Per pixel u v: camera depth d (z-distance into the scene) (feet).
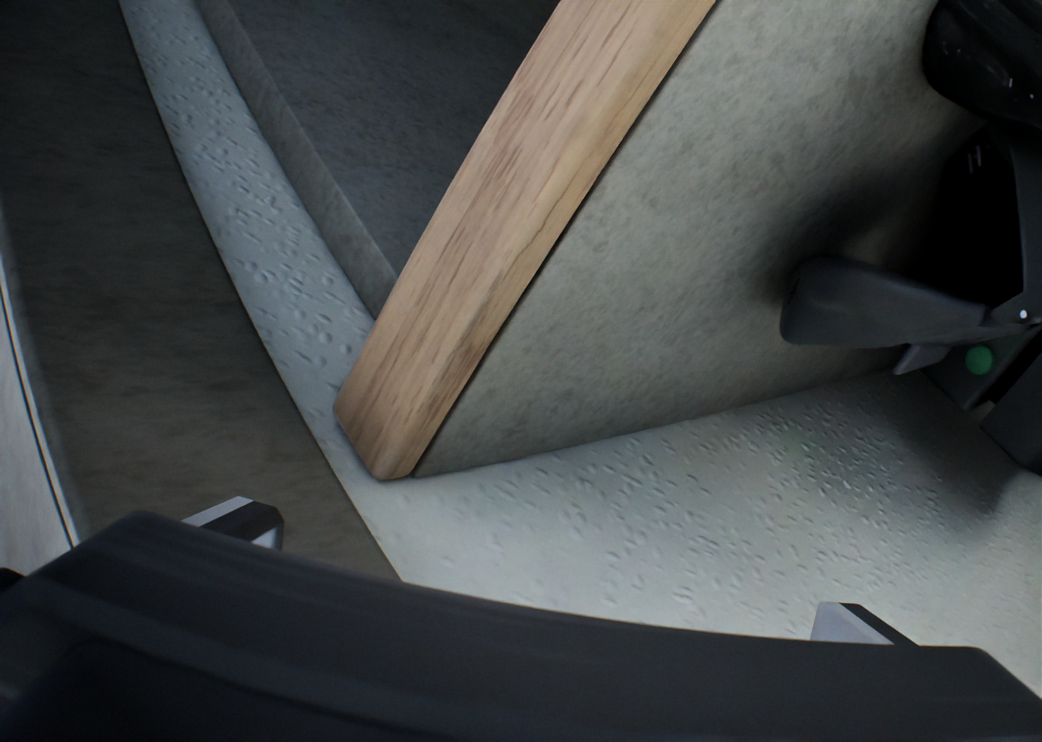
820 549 1.115
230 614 0.189
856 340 0.979
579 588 0.802
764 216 0.922
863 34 0.809
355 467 0.754
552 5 2.555
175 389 0.632
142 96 0.925
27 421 0.538
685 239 0.835
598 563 0.850
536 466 0.925
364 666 0.187
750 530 1.062
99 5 1.012
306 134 1.052
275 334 0.829
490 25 1.979
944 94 0.938
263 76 1.122
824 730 0.202
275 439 0.667
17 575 0.218
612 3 0.624
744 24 0.669
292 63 1.188
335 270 0.987
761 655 0.249
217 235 0.889
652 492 1.012
